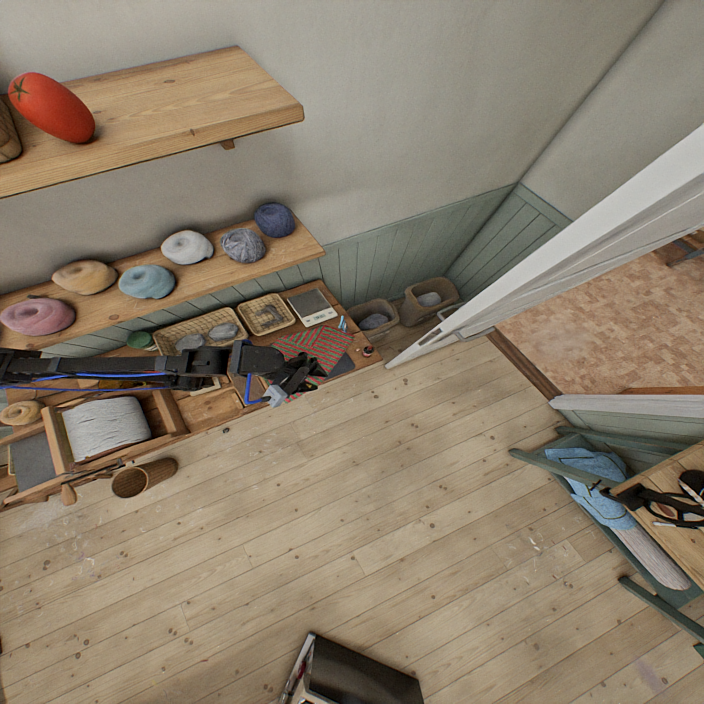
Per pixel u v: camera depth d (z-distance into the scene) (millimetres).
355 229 894
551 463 1226
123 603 1298
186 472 1513
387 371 1722
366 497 1455
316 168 605
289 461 1528
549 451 1368
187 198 552
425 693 1169
